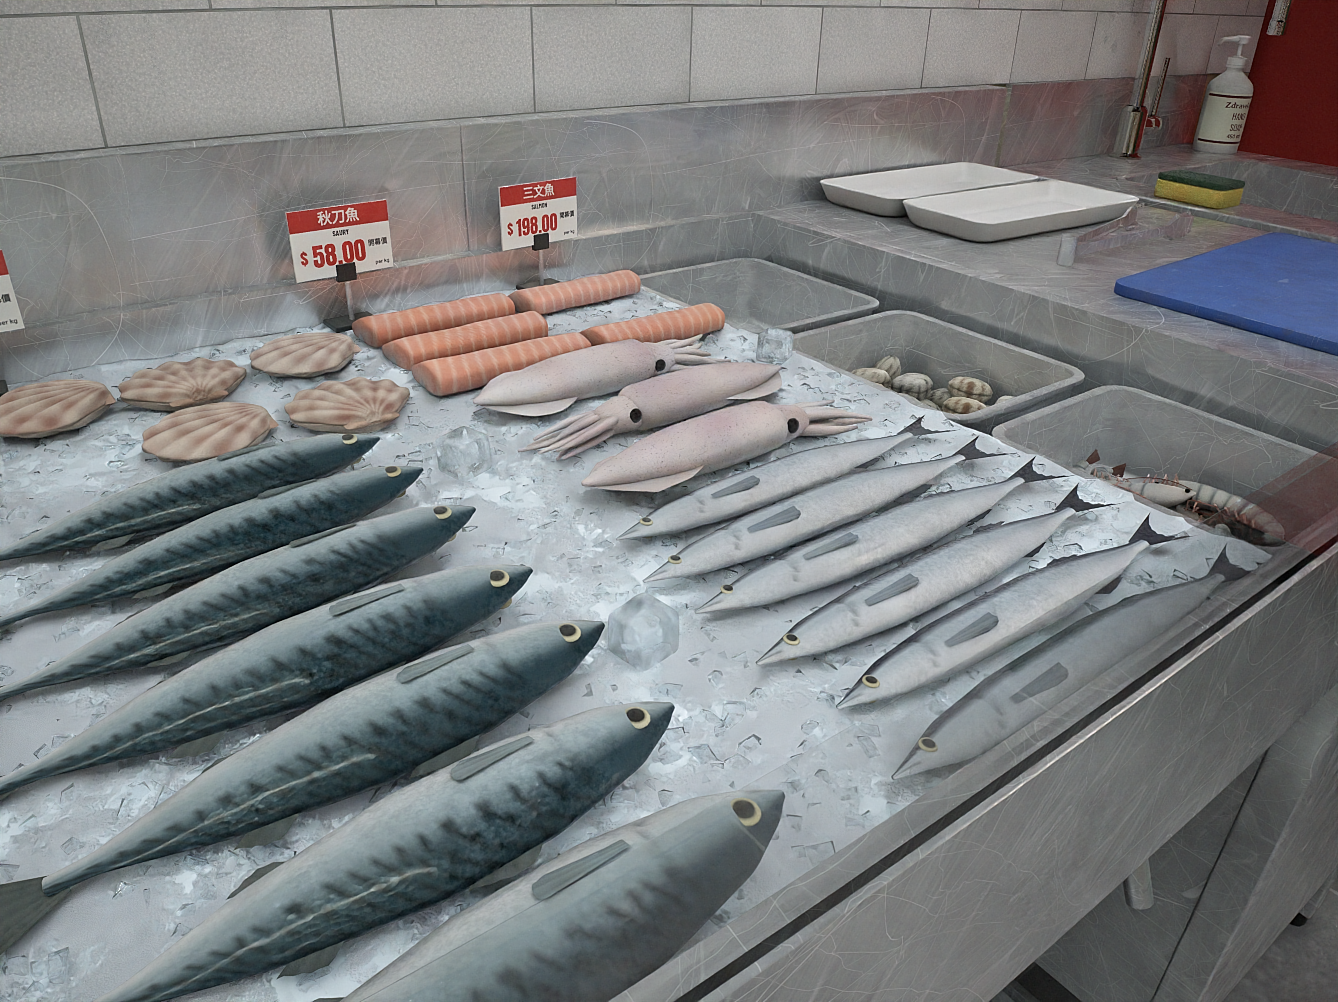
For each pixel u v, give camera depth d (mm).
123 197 753
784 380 771
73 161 722
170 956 301
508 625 481
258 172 806
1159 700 394
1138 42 1546
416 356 758
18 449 639
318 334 790
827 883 297
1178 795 481
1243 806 840
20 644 455
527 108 964
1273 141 1822
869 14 1181
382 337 805
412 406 710
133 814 367
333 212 819
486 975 279
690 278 1078
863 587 476
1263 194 1595
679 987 265
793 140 1146
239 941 302
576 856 318
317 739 367
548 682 408
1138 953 982
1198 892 904
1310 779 785
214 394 695
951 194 1127
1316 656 550
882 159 1250
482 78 924
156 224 775
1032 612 465
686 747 407
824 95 1177
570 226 969
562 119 955
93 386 685
